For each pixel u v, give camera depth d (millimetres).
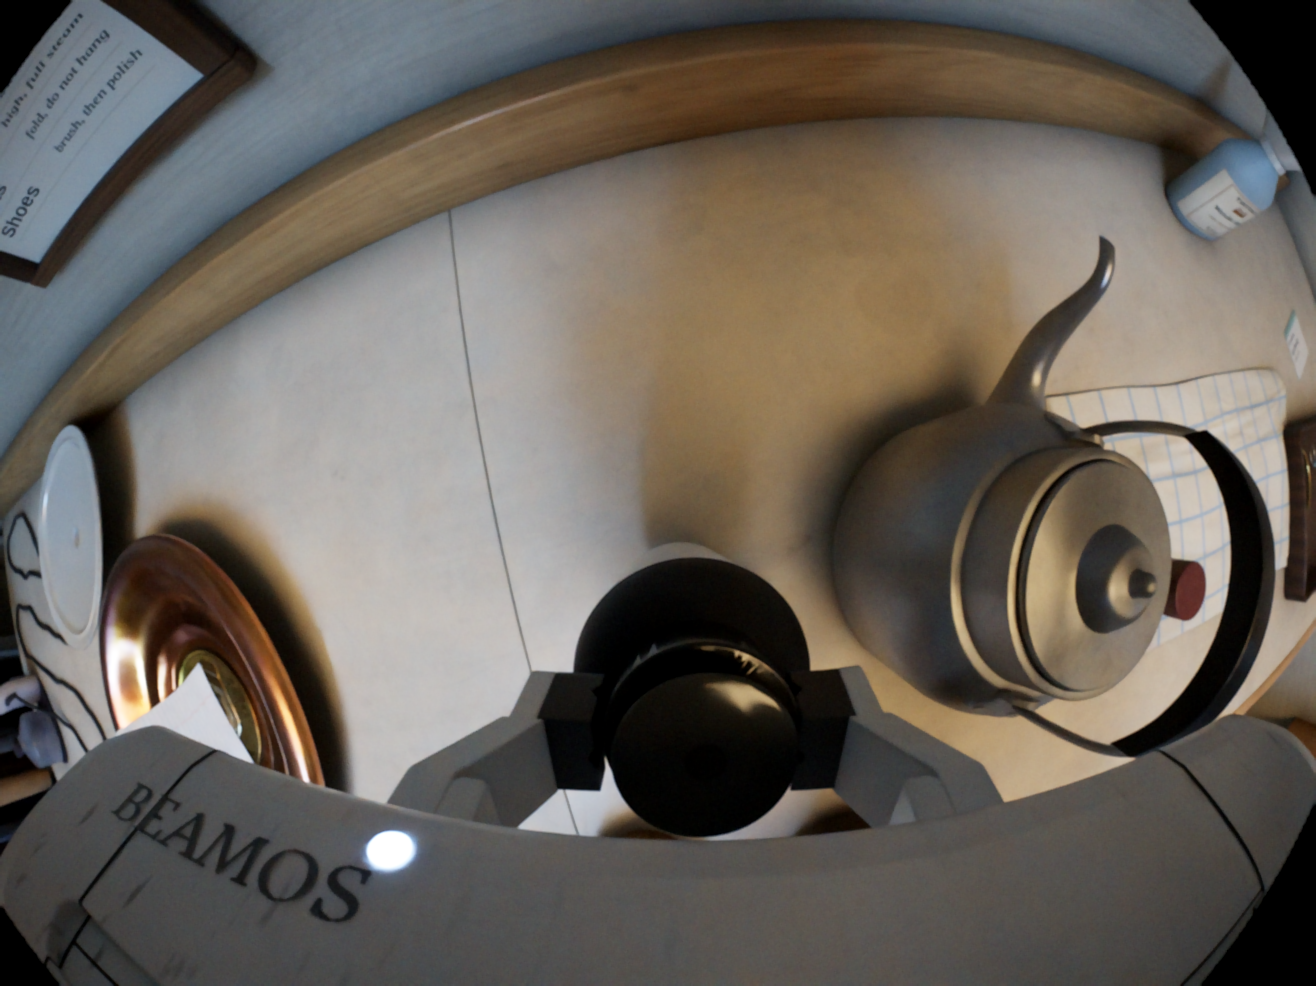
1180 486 219
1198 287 213
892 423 254
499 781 74
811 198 261
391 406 293
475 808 61
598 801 272
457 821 51
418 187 257
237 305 300
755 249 265
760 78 217
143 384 337
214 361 320
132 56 85
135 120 122
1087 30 141
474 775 70
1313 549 171
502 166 261
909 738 67
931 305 251
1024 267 241
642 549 271
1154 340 224
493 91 215
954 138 246
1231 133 129
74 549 316
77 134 99
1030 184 238
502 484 282
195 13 89
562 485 278
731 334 267
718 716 69
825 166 259
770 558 262
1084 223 232
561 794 276
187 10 84
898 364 254
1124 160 222
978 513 152
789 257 262
